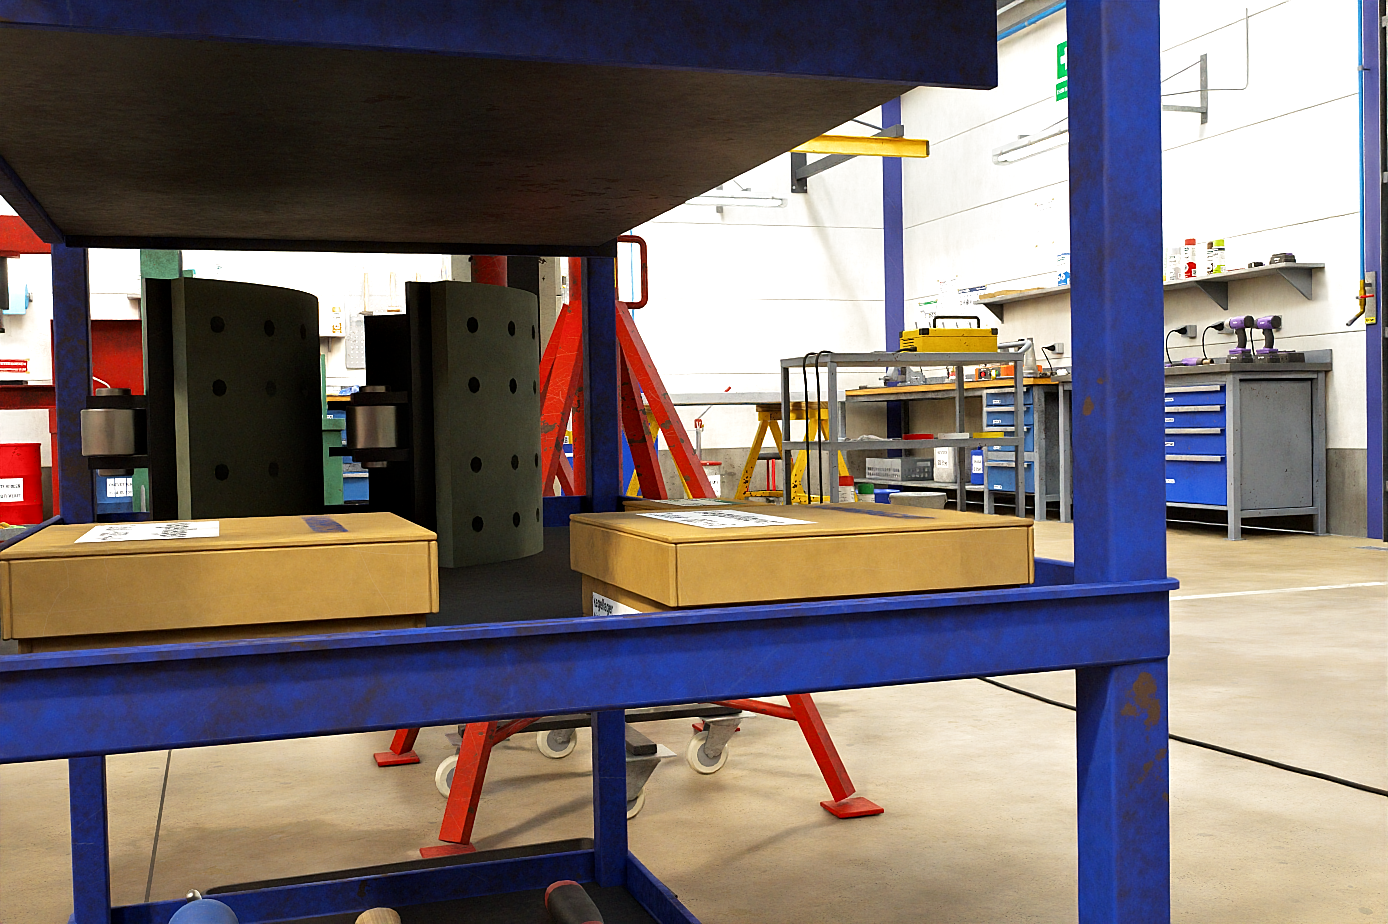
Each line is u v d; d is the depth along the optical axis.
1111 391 0.556
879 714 3.063
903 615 0.526
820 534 0.561
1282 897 1.851
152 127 0.725
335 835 2.231
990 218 10.364
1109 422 0.557
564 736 2.705
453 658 0.472
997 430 9.021
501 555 1.003
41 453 9.591
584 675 0.487
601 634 0.488
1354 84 7.026
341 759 2.748
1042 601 0.545
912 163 11.492
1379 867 1.963
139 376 9.725
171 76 0.623
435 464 0.973
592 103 0.693
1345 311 7.128
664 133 0.768
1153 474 0.563
